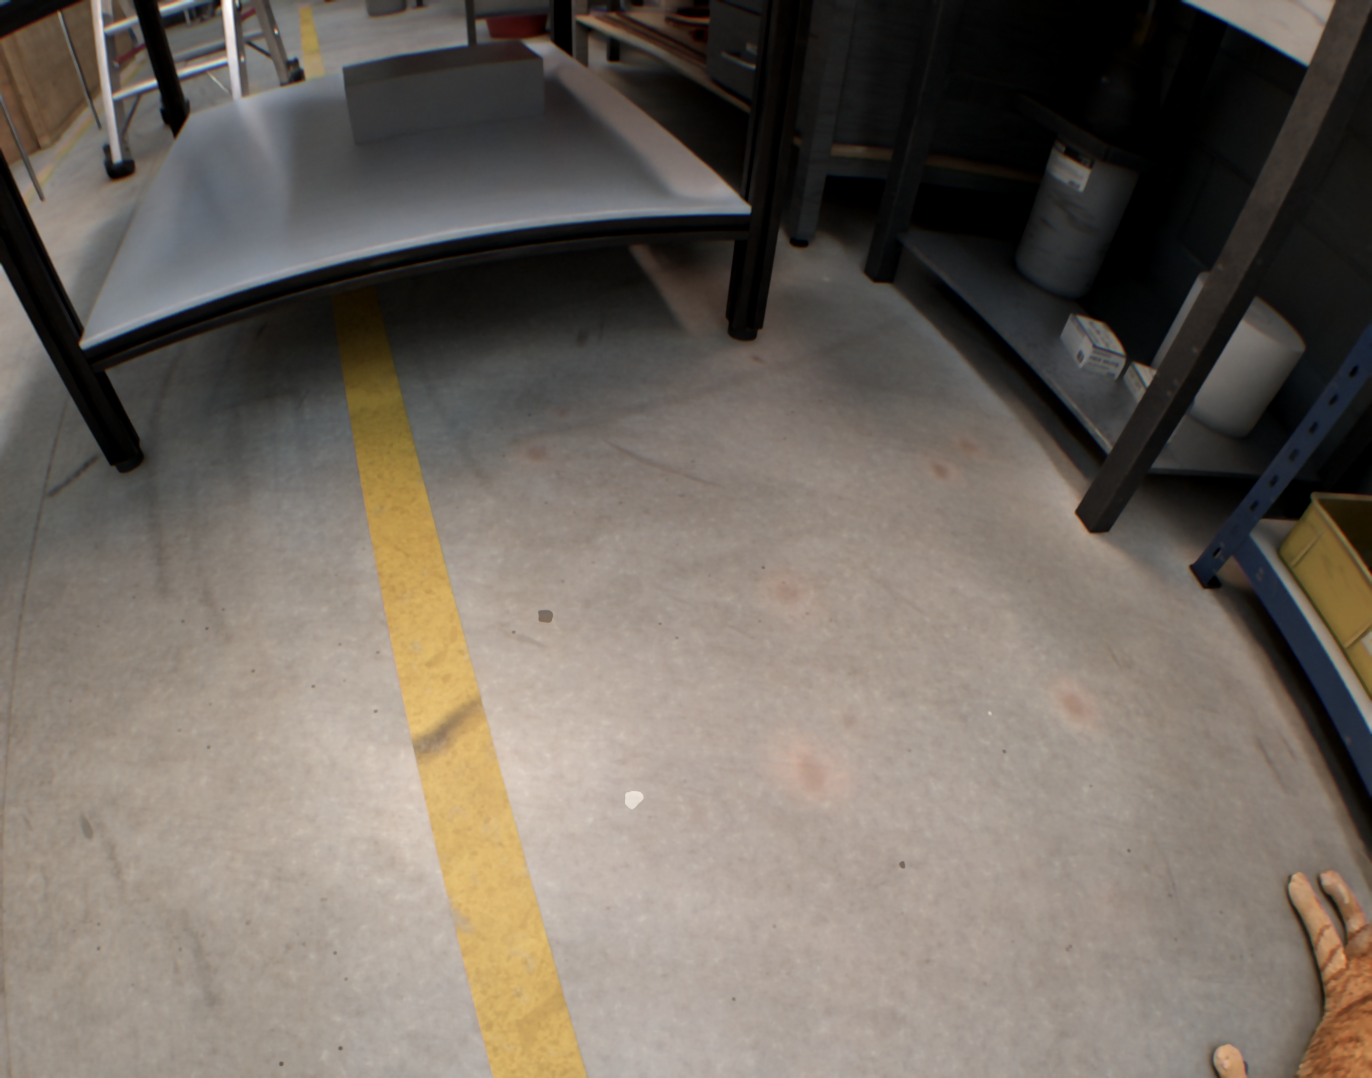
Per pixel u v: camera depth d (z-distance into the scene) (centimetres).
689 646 81.1
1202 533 90.6
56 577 86.5
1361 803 77.5
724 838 74.6
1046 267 88.7
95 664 81.7
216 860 74.0
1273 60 41.4
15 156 172.2
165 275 74.5
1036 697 80.0
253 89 167.7
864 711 78.9
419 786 76.2
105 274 116.5
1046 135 86.1
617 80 150.1
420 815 75.3
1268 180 35.5
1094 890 73.3
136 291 73.6
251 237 76.5
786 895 73.0
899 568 85.1
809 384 95.9
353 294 104.9
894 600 83.5
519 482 88.7
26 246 54.3
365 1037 69.0
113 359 74.6
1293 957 71.1
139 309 71.7
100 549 87.6
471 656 80.7
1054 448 94.1
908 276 108.8
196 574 85.3
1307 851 75.1
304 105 100.2
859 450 91.5
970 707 79.4
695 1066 68.4
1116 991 70.2
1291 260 68.8
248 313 76.3
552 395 94.2
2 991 69.9
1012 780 76.8
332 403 94.8
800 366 97.3
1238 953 71.3
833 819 75.2
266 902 72.7
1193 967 70.9
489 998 70.0
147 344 74.8
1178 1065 67.9
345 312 102.9
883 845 74.5
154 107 175.5
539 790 76.0
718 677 79.9
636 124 88.2
